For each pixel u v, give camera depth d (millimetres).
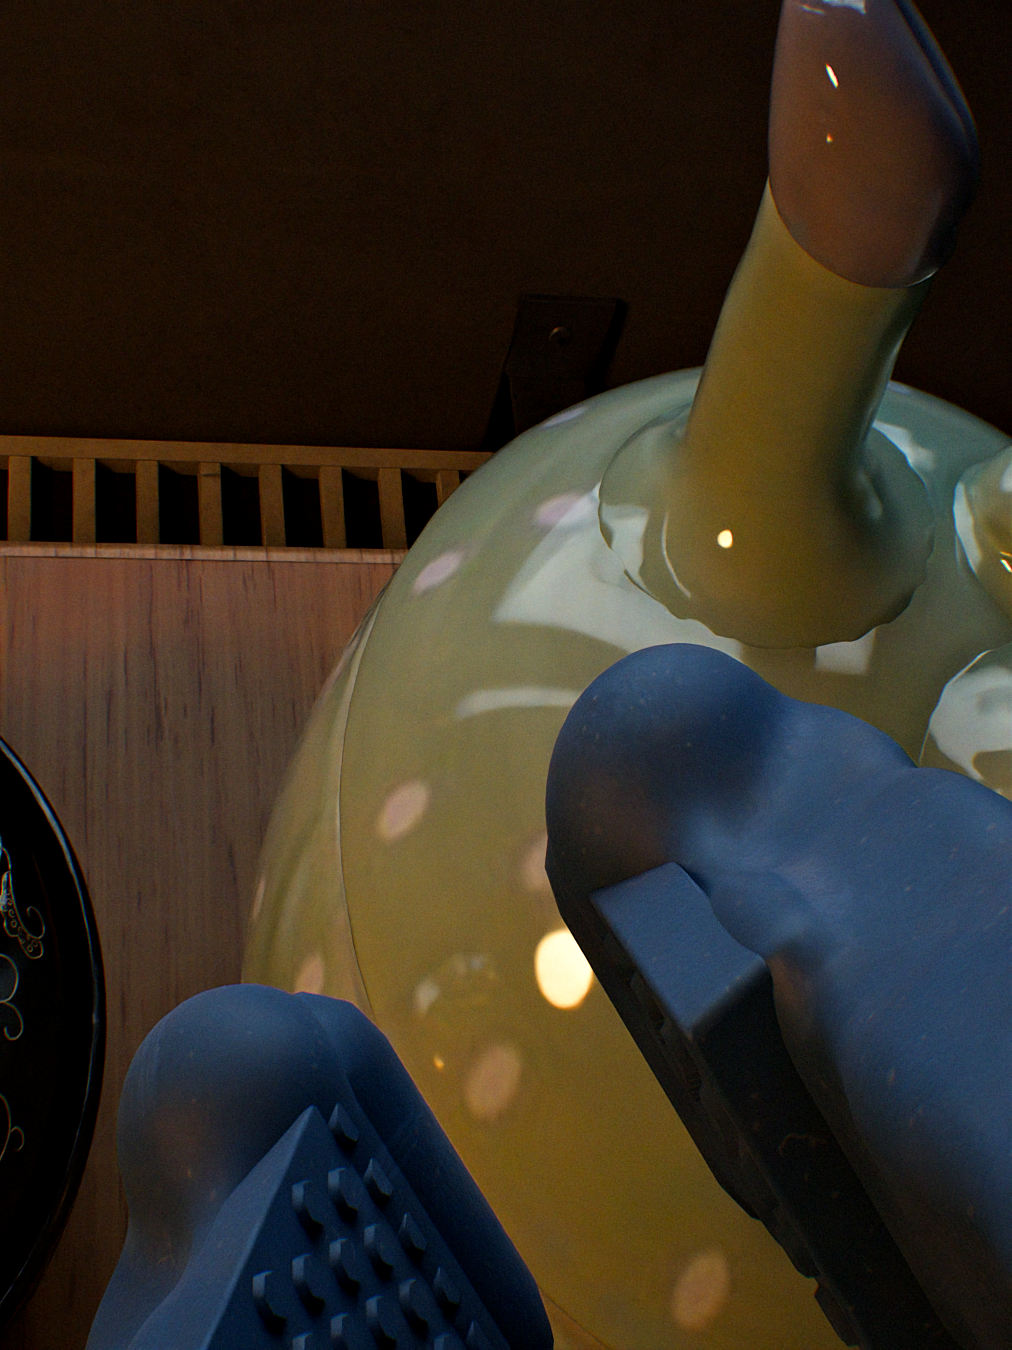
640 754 120
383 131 603
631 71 596
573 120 609
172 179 607
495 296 670
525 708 253
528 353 690
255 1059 126
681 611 251
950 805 100
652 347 702
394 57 580
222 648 479
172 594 483
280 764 468
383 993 260
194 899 447
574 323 680
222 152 601
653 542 257
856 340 226
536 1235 247
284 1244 117
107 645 472
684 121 616
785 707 124
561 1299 248
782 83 213
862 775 114
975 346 726
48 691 463
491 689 258
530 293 671
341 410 708
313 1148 124
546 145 616
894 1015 87
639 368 711
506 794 250
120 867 446
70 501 645
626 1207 240
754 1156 98
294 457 665
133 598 480
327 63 578
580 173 628
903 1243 99
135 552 488
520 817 248
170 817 455
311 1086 127
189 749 464
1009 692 247
